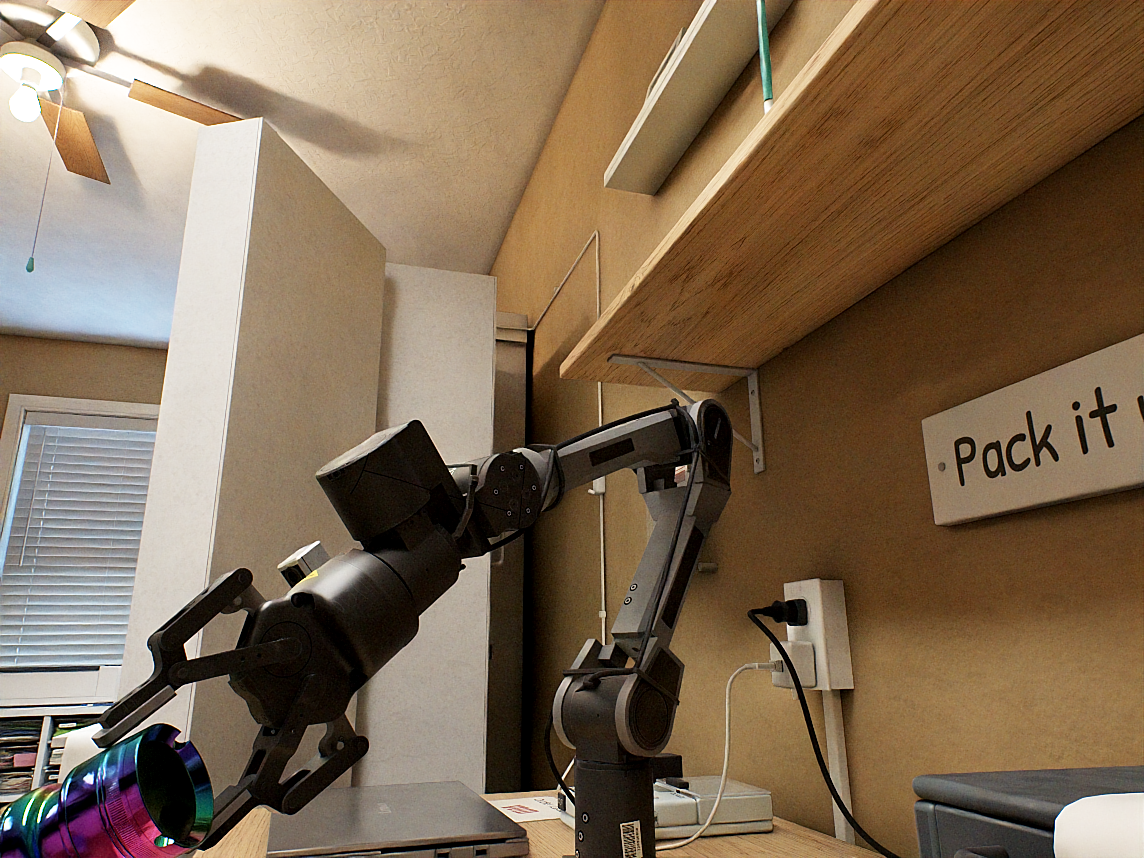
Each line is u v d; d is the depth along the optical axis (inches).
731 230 28.64
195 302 49.37
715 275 32.03
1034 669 24.87
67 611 145.23
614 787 24.39
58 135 89.45
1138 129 22.98
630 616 27.67
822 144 23.88
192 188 51.89
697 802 32.55
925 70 20.94
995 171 25.34
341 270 60.89
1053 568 24.47
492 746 81.35
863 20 19.32
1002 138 23.73
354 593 19.05
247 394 48.47
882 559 31.93
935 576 29.11
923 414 30.31
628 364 41.34
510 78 85.58
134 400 156.03
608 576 62.95
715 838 32.08
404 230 115.83
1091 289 23.96
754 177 25.48
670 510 30.67
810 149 24.11
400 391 68.49
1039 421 24.50
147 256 123.21
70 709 125.84
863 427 33.68
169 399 47.87
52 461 150.91
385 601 19.35
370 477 20.25
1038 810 11.74
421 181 103.93
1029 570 25.29
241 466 47.44
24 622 142.98
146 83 80.47
